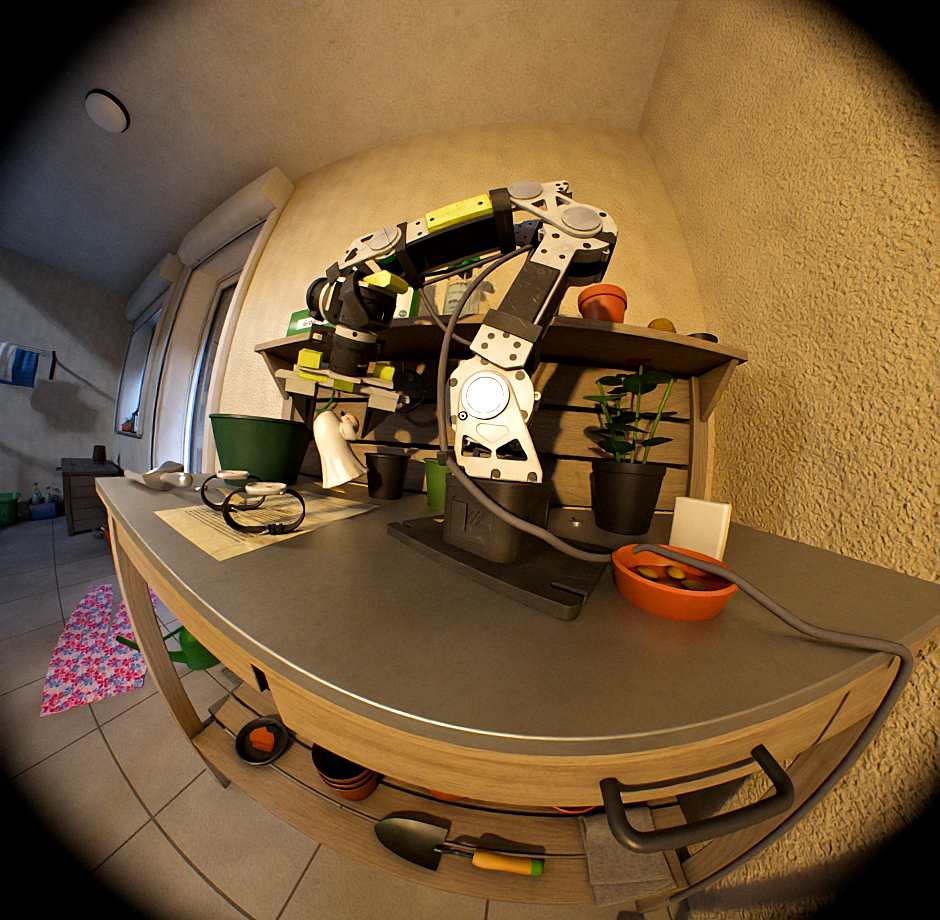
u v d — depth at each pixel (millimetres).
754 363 333
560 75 338
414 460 530
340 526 248
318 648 80
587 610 131
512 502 183
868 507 113
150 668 158
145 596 193
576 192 531
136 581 184
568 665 86
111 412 1150
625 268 512
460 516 207
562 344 424
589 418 477
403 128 595
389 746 79
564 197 187
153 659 170
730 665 63
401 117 539
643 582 124
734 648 72
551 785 66
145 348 1322
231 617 77
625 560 179
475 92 443
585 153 523
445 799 221
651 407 456
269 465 360
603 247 187
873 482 109
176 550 107
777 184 148
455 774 74
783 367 262
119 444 1115
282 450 375
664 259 492
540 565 180
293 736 284
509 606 137
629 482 286
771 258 229
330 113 454
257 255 714
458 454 205
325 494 394
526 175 556
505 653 96
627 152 497
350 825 145
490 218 221
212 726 213
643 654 86
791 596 94
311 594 119
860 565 89
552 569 173
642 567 166
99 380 973
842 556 118
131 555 149
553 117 521
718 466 453
